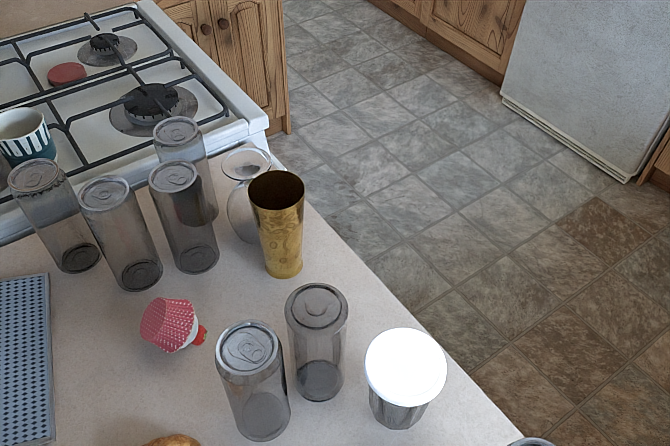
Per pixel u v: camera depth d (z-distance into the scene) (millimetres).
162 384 673
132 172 887
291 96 2548
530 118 2418
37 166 687
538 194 2137
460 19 2546
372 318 738
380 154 2284
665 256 1938
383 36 2911
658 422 1542
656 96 1873
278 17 1954
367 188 2150
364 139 2347
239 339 528
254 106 999
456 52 2750
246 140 992
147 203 876
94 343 709
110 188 663
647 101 1907
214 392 667
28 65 1058
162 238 828
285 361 695
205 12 1771
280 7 1929
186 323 669
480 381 1618
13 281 754
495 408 657
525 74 2297
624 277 1875
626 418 1549
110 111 1001
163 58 1080
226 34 1869
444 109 2493
